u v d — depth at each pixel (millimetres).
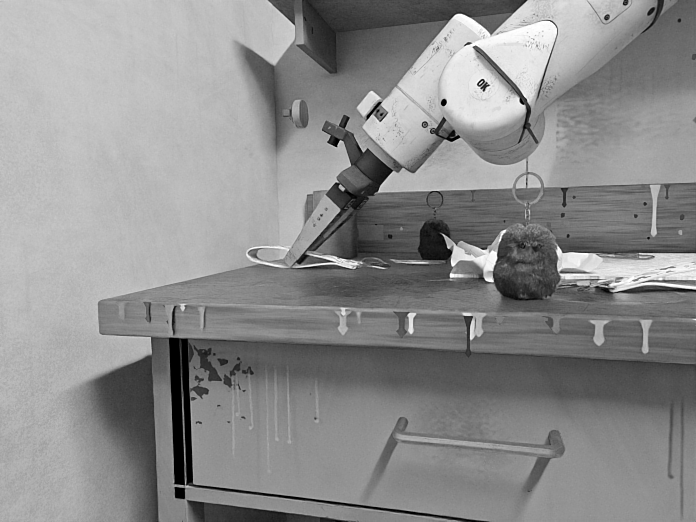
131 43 690
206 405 551
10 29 522
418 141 710
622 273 634
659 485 448
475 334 437
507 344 432
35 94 548
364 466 513
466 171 1049
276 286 604
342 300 499
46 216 561
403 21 1033
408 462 501
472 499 489
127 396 684
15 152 526
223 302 500
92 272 624
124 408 679
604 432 455
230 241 945
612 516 459
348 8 962
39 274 553
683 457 442
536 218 1004
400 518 510
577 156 996
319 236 775
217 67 900
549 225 998
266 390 532
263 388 533
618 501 457
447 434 490
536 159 1014
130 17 688
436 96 688
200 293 561
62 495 586
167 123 764
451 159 1054
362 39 1079
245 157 1001
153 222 733
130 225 687
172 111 776
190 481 576
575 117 991
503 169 1031
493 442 443
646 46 954
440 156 1059
